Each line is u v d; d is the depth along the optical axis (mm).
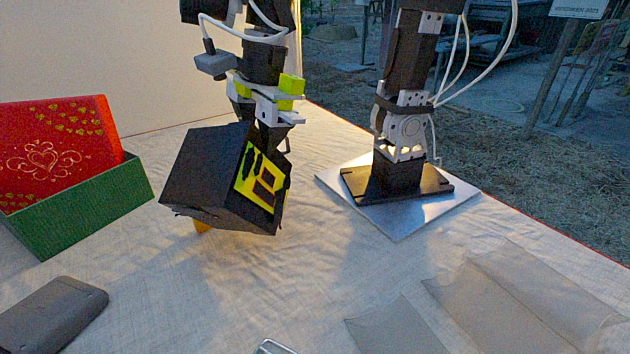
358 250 492
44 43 681
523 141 2481
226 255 488
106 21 722
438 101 3188
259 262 474
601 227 1623
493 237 511
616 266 456
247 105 452
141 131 879
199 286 439
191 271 462
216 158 402
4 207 530
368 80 3998
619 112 2955
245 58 383
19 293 435
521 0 4031
